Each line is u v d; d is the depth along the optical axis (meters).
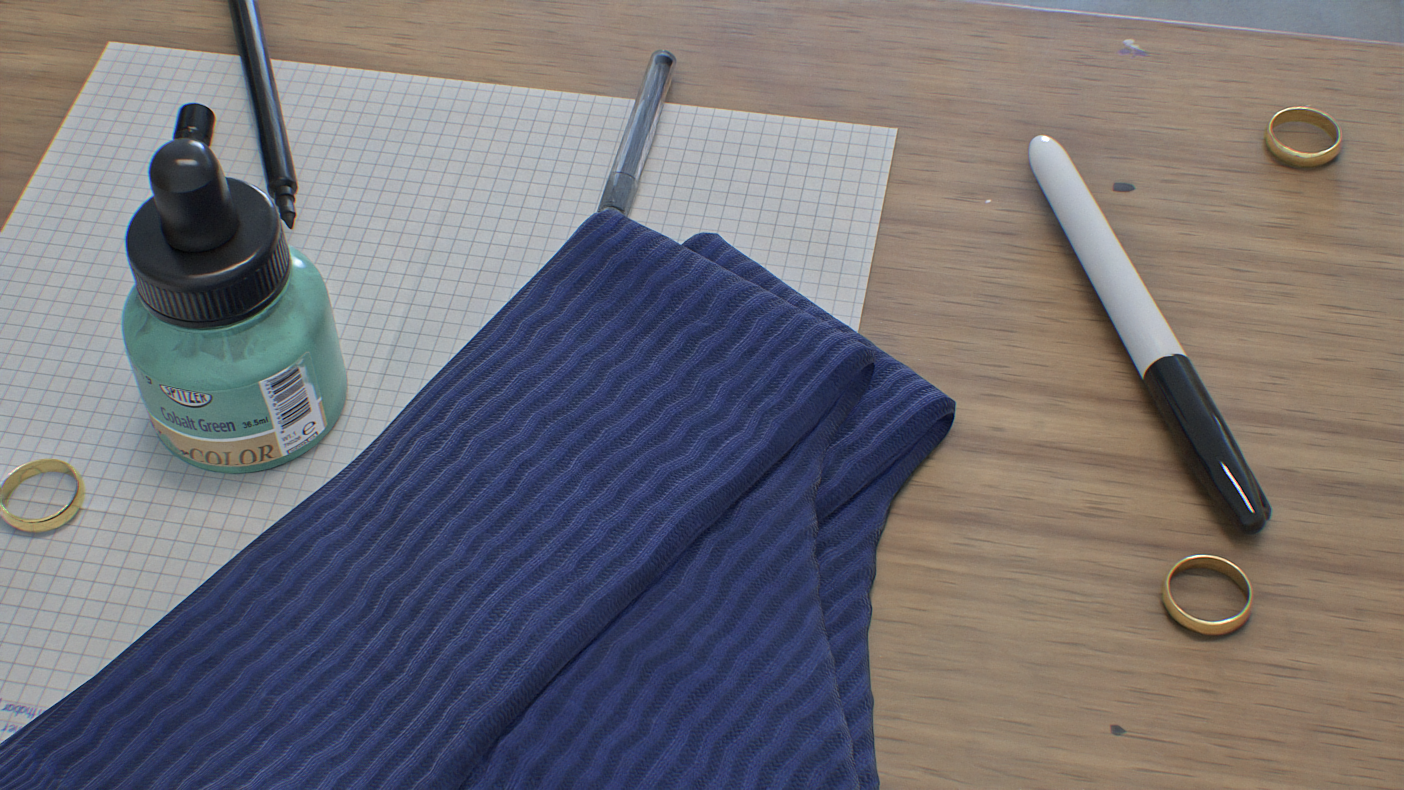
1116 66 0.614
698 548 0.489
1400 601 0.490
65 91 0.623
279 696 0.472
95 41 0.637
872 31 0.628
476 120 0.607
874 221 0.575
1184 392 0.517
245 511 0.518
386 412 0.537
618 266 0.539
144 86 0.622
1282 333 0.545
